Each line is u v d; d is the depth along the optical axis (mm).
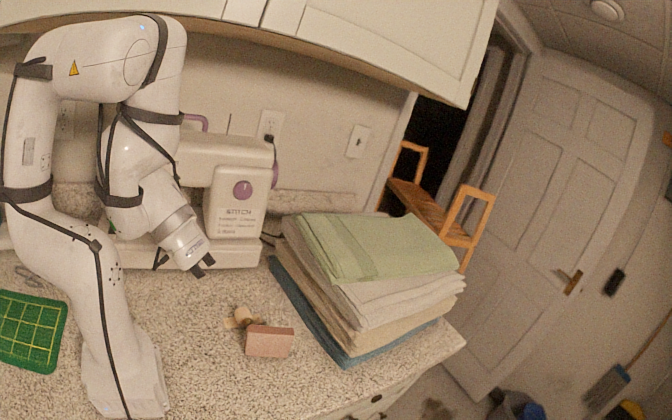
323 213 636
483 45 550
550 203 1148
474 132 1710
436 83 552
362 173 1023
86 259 188
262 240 787
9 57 236
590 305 1007
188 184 520
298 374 456
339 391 445
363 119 901
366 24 419
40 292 332
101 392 222
